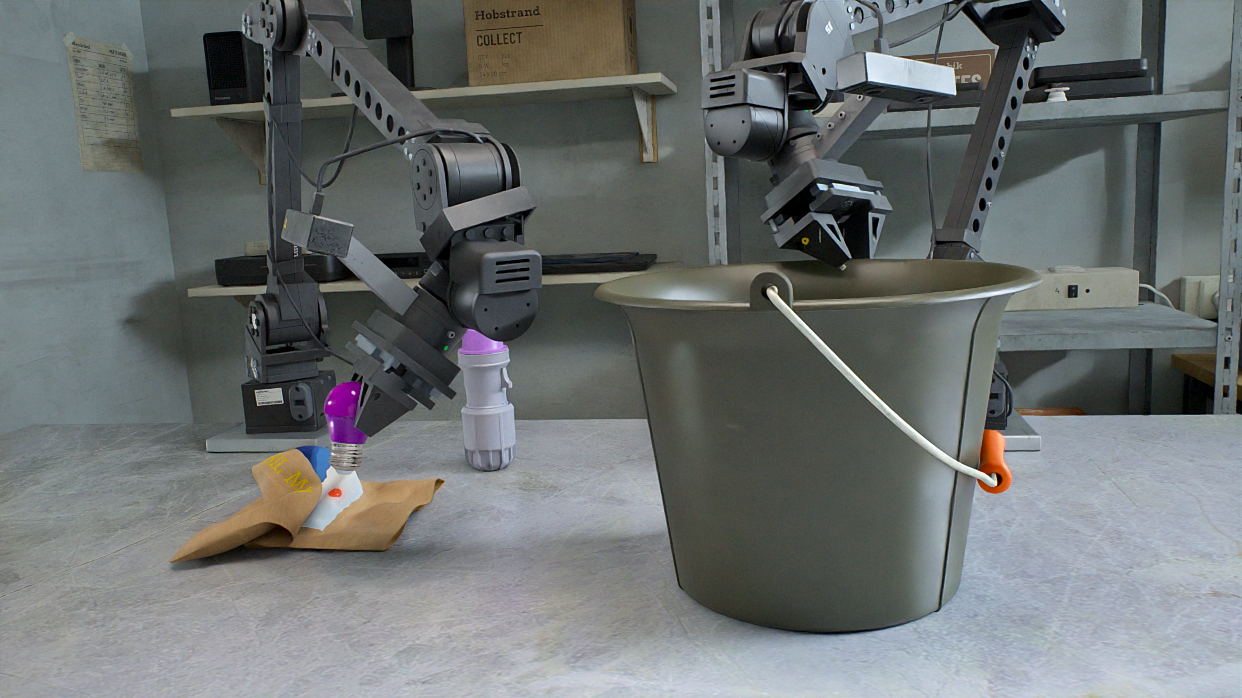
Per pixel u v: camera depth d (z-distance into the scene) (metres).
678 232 2.272
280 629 0.721
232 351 2.532
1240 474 0.961
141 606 0.777
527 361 2.392
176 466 1.204
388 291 0.790
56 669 0.676
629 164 2.266
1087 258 2.122
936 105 1.813
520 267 0.752
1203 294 2.052
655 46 2.210
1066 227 2.119
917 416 0.626
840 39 0.887
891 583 0.657
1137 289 1.970
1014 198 2.128
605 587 0.766
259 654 0.682
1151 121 1.940
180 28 2.408
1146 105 1.630
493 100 2.155
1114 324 1.784
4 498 1.104
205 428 1.409
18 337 2.019
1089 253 2.119
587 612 0.722
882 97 0.818
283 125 1.156
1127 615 0.673
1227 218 1.634
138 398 2.378
